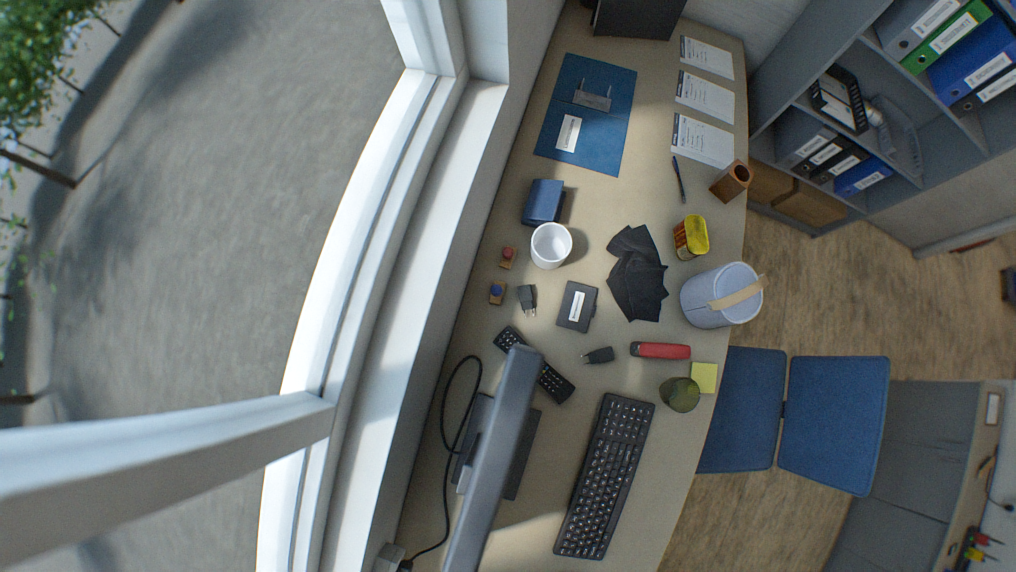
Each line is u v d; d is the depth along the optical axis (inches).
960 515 22.06
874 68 30.63
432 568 28.03
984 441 24.47
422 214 24.22
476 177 25.44
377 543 22.62
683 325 32.70
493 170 30.75
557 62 38.73
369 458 21.01
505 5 18.49
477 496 15.28
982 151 19.80
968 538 19.75
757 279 26.39
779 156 47.78
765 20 35.31
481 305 33.23
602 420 30.36
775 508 53.36
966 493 22.87
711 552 52.16
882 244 64.33
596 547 27.78
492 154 28.36
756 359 42.44
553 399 31.52
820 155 41.63
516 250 33.51
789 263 63.49
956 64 15.99
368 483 20.65
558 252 33.91
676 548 52.79
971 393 29.70
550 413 31.27
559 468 30.23
